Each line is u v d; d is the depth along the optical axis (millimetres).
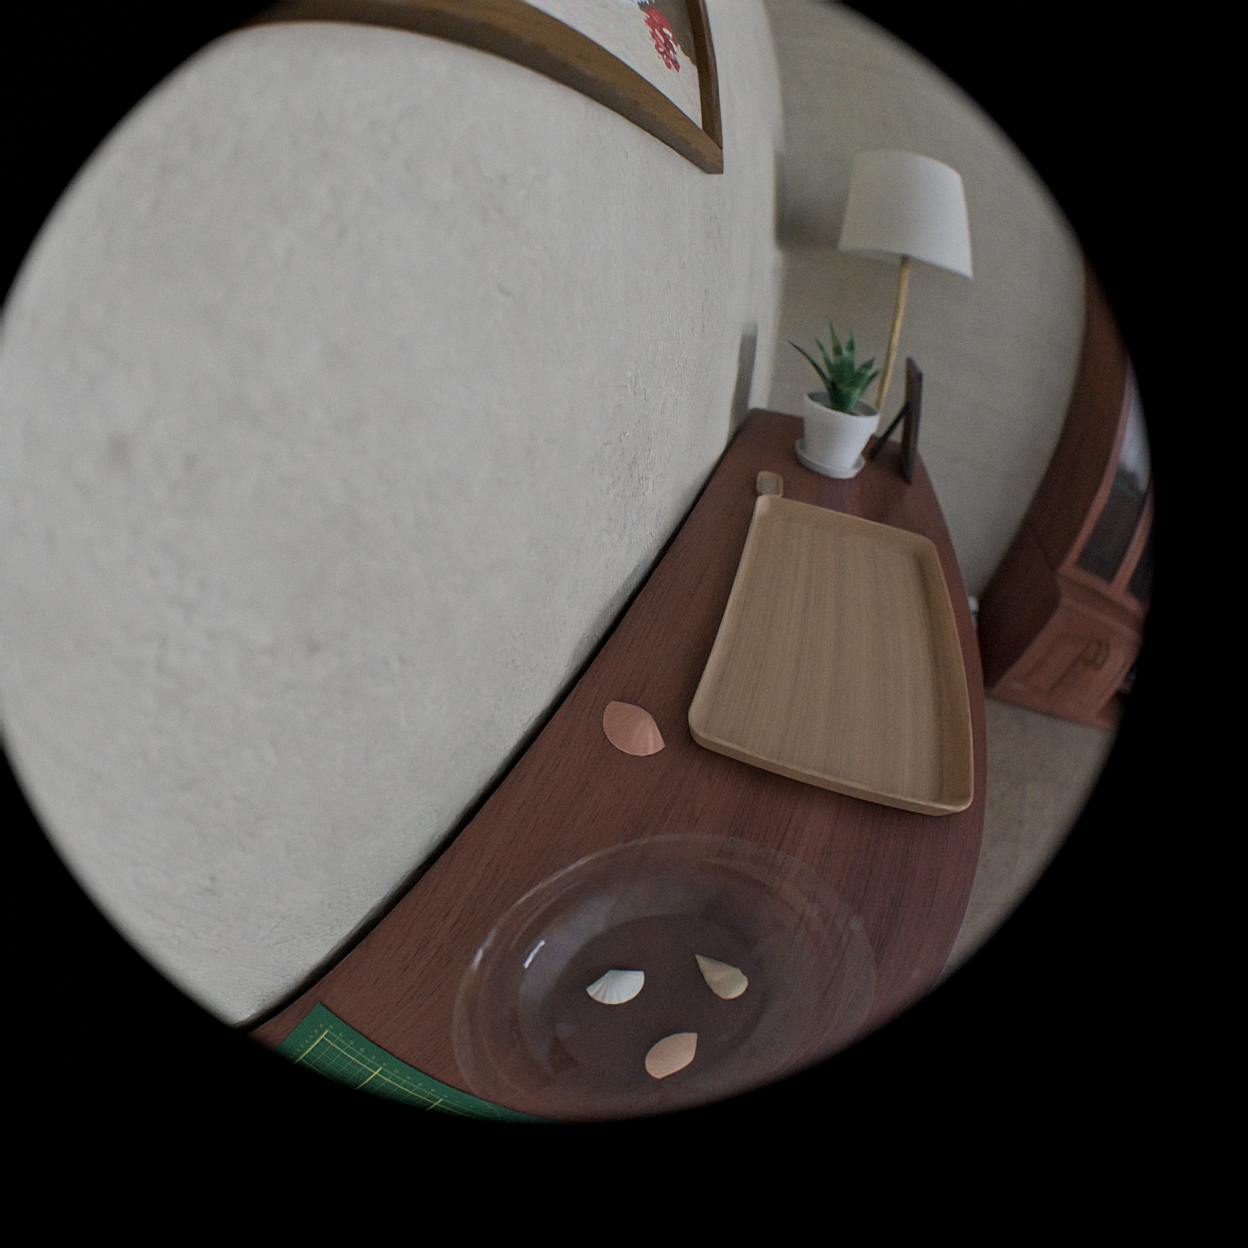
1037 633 666
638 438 357
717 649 354
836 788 235
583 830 257
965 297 739
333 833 163
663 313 329
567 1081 90
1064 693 602
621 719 324
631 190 227
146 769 79
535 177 156
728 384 653
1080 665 537
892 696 296
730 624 399
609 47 144
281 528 117
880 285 911
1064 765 500
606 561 375
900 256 757
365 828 184
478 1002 148
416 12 58
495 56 103
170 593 87
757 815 246
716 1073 77
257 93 51
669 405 406
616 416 305
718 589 452
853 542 485
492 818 268
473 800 289
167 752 87
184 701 93
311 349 108
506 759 319
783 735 294
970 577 1142
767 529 528
